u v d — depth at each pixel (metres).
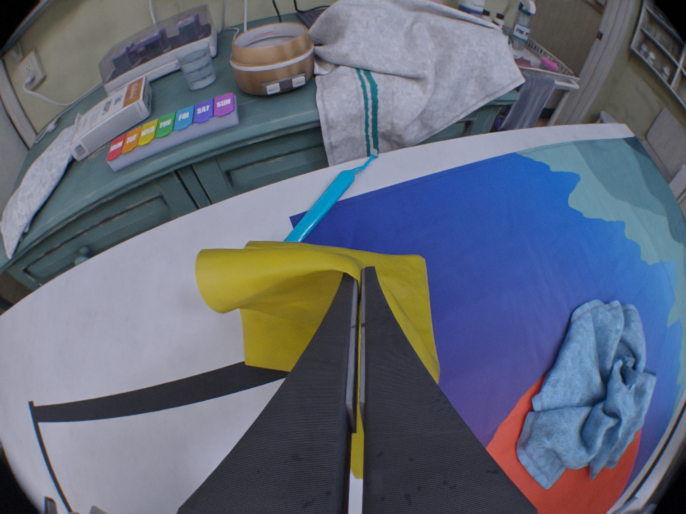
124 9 0.313
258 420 0.052
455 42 0.307
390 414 0.052
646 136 0.919
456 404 0.222
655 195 0.365
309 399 0.057
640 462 0.144
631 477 0.137
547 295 0.266
